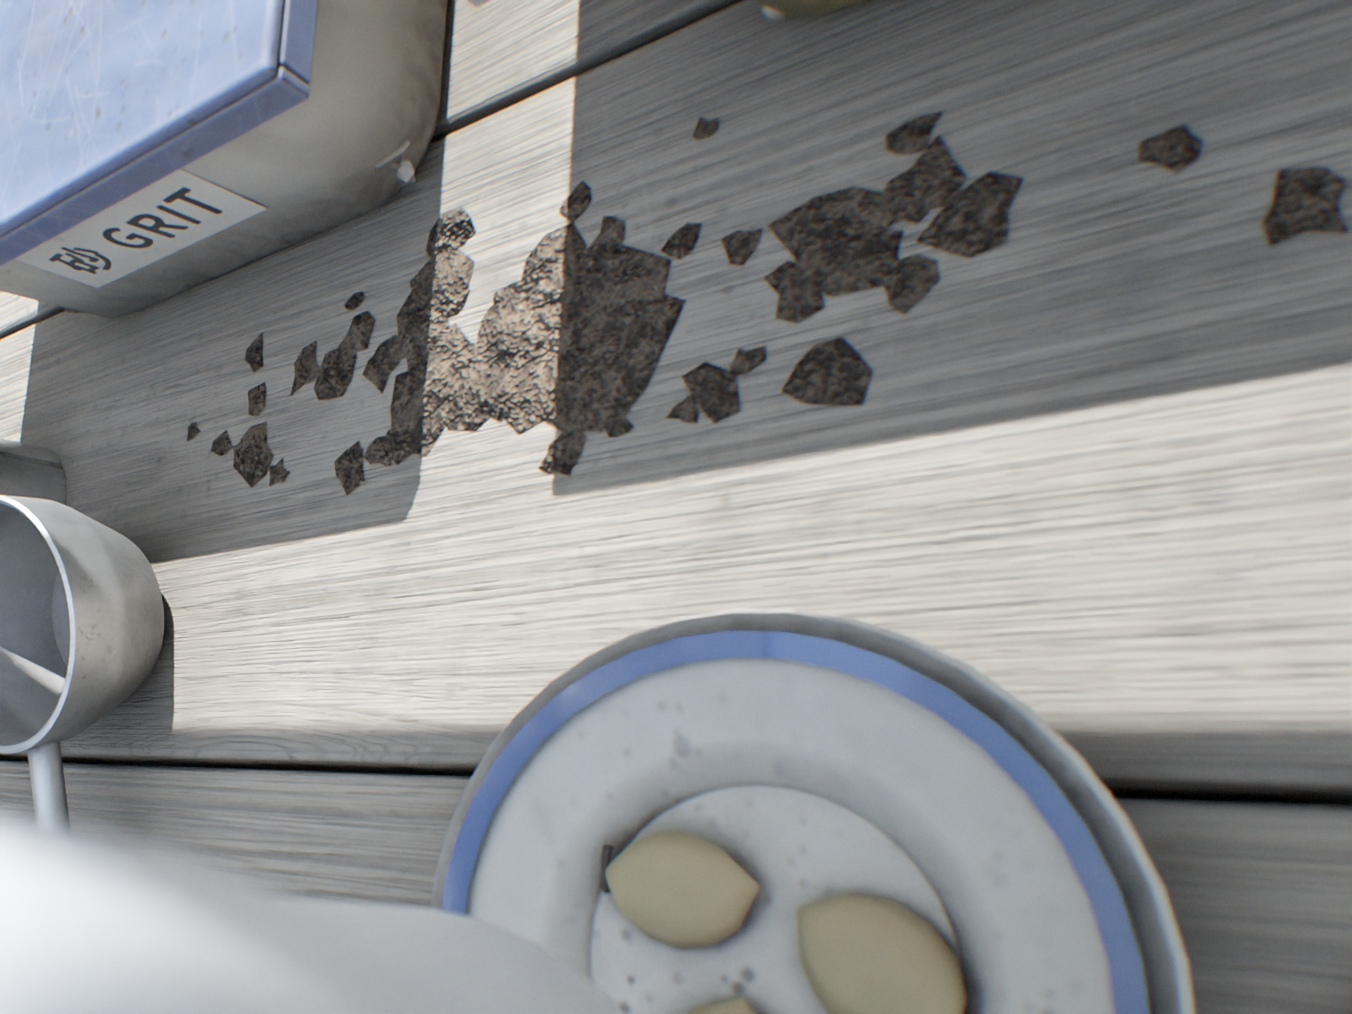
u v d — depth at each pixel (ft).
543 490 0.781
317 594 0.919
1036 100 0.602
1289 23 0.530
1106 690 0.535
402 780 0.825
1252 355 0.518
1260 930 0.482
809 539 0.646
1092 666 0.541
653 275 0.746
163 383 1.123
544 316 0.802
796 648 0.582
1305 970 0.470
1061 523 0.560
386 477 0.888
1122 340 0.555
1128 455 0.545
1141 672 0.527
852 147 0.669
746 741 0.614
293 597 0.938
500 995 0.193
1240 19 0.544
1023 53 0.611
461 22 0.917
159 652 1.034
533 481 0.788
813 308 0.667
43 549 1.093
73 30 0.871
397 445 0.880
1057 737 0.497
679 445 0.714
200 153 0.779
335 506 0.922
